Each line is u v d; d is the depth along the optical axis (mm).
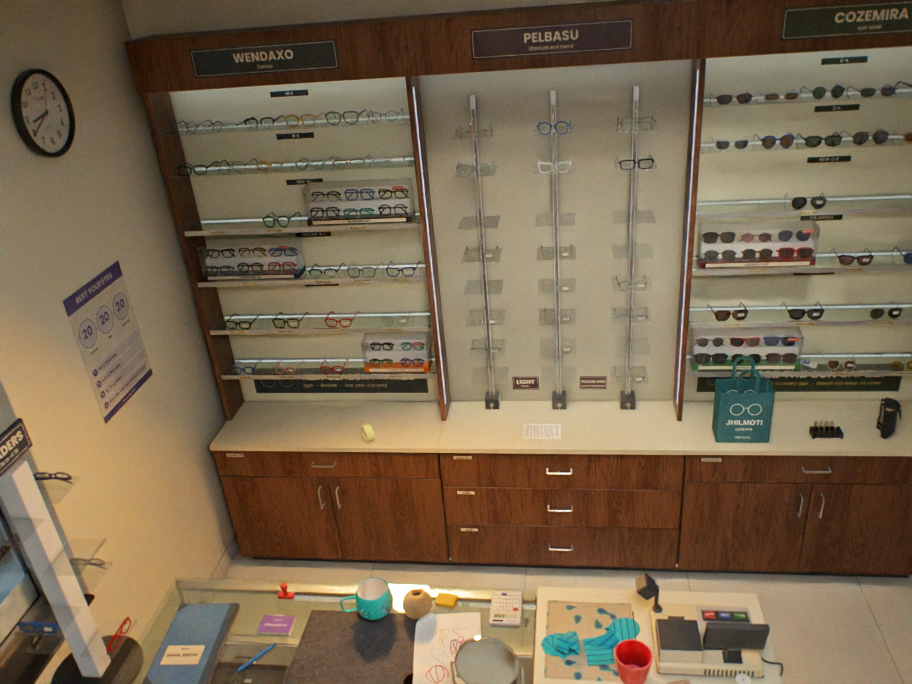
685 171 3227
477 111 3214
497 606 2512
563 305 3586
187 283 3724
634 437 3512
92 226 2984
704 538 3629
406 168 3367
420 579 3926
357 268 3445
